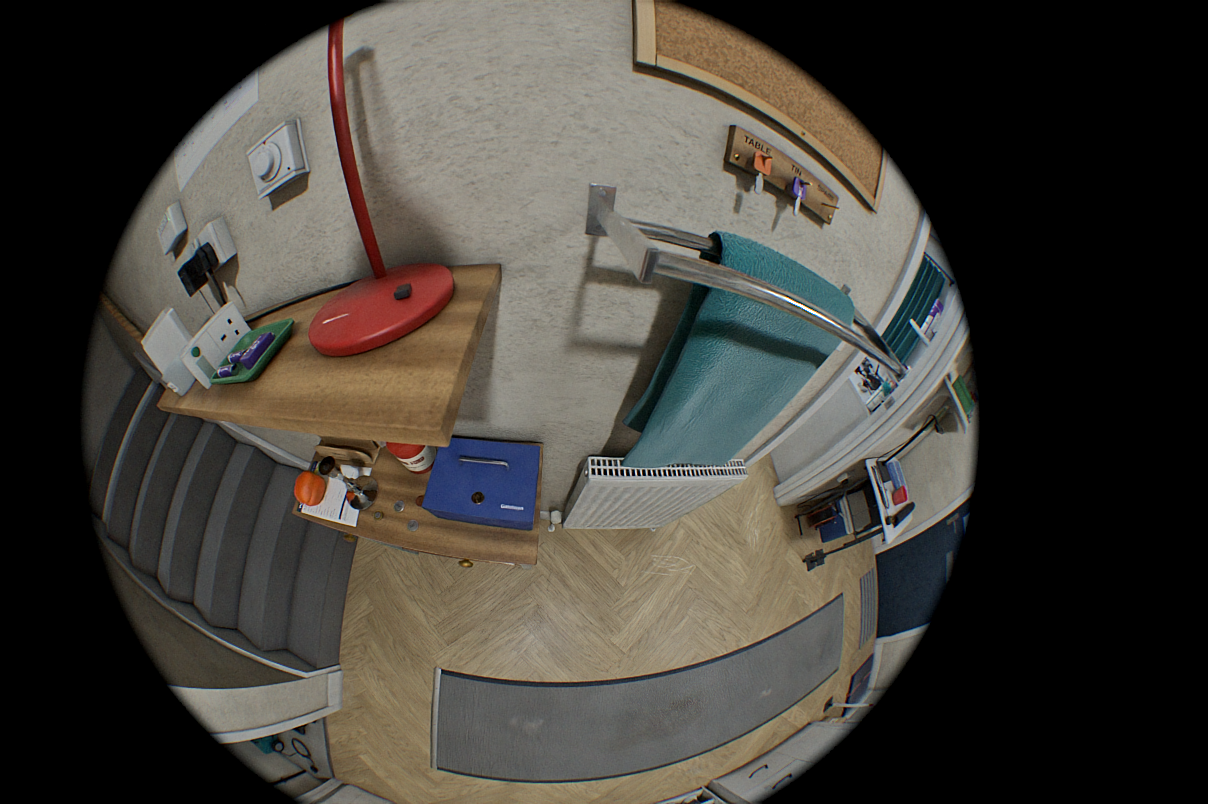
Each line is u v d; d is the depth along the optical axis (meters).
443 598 1.015
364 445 0.563
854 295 0.169
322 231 0.213
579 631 0.928
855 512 0.750
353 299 0.195
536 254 0.263
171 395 0.186
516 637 0.918
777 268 0.145
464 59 0.067
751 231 0.183
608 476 0.573
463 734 0.584
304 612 0.733
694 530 1.173
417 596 1.011
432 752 0.484
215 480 0.675
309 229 0.205
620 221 0.142
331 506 0.488
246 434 0.782
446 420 0.150
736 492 1.275
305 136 0.094
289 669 0.448
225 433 0.764
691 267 0.111
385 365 0.171
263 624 0.520
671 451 0.417
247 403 0.156
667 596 0.989
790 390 0.256
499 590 1.049
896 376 0.103
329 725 0.440
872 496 0.773
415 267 0.237
